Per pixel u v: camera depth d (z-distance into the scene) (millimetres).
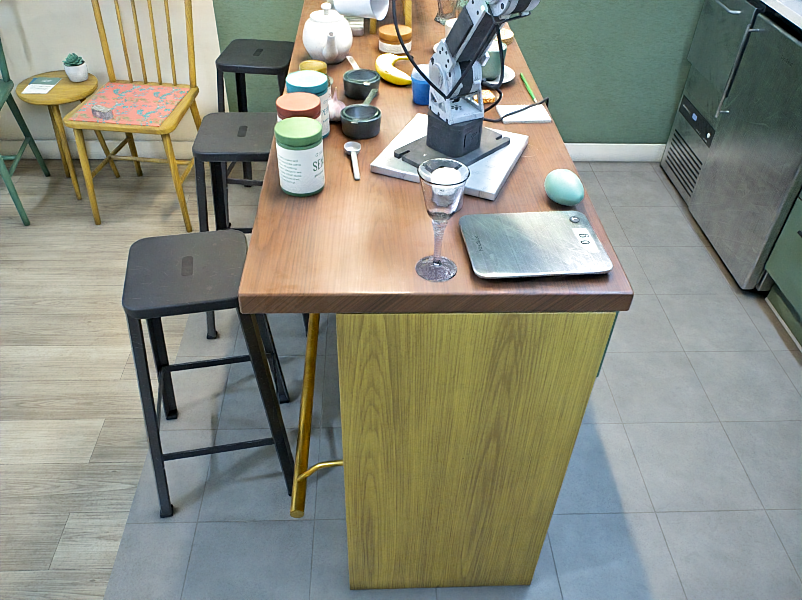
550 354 1095
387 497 1346
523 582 1605
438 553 1499
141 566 1624
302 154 1139
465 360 1096
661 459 1908
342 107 1401
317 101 1227
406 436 1220
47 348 2173
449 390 1143
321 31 1597
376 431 1207
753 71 2353
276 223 1129
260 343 1486
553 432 1230
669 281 2533
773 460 1917
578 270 1024
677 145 3000
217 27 2758
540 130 1420
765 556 1691
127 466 1840
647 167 3197
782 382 2151
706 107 2742
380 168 1253
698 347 2263
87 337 2217
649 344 2268
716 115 2524
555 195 1172
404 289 1006
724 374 2171
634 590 1614
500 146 1311
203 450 1625
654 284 2516
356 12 1350
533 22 2798
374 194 1207
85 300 2356
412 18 1942
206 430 1941
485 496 1358
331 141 1356
